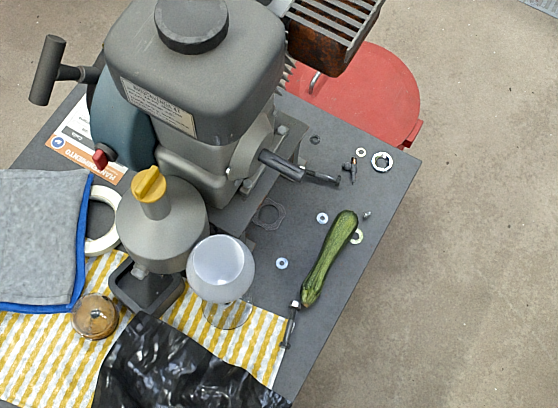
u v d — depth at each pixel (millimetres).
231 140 707
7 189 1051
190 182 870
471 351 1603
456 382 1573
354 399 1552
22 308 971
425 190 1766
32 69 1881
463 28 1976
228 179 851
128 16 677
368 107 1374
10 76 1870
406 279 1669
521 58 1939
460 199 1758
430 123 1846
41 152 1095
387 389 1563
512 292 1663
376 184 1089
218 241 850
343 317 1627
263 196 940
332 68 757
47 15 1954
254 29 674
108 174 1082
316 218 1063
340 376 1572
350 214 1026
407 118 1376
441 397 1559
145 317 947
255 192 942
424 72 1911
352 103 1376
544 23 1991
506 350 1606
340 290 1018
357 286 1658
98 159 802
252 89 664
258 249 1040
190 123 679
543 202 1761
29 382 949
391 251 1697
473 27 1978
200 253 850
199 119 665
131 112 770
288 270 1028
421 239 1712
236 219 925
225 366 956
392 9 1996
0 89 1852
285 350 980
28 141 1792
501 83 1904
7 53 1899
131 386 933
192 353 968
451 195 1762
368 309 1636
